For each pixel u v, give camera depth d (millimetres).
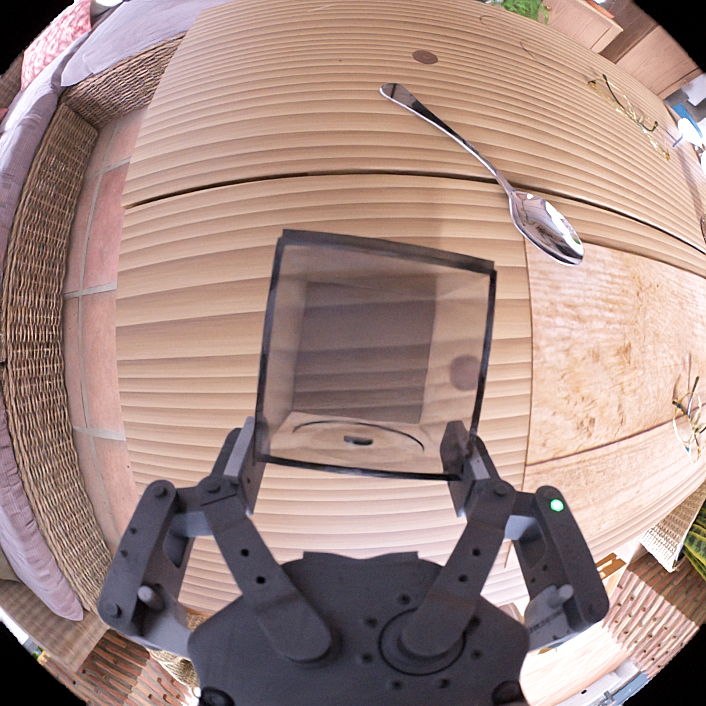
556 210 169
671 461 190
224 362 179
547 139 180
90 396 706
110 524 719
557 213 170
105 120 630
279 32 171
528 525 86
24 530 333
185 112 172
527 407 185
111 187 687
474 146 179
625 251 184
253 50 171
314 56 174
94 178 683
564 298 180
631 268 182
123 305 176
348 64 175
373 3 171
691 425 188
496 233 181
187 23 357
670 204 186
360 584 64
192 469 180
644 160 183
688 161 186
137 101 611
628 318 183
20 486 387
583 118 181
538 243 173
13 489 350
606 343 183
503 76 178
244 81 173
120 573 51
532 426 182
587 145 181
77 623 335
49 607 282
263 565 62
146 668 427
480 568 61
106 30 243
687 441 191
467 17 174
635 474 188
